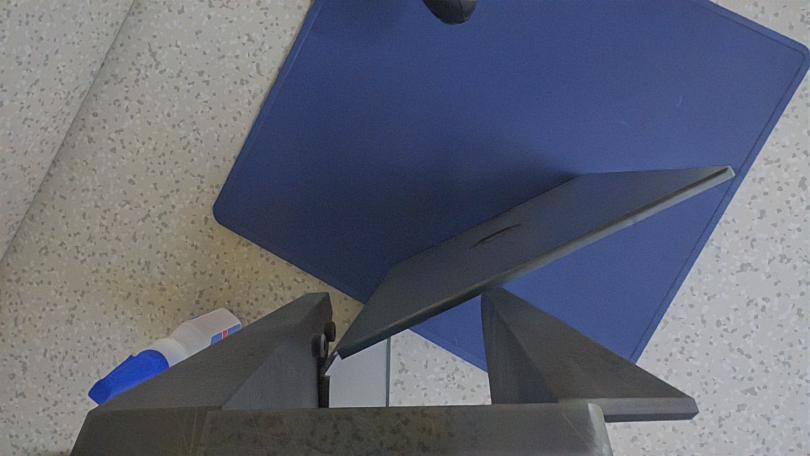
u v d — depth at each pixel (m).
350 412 0.075
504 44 0.303
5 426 0.347
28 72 0.288
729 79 0.291
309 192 0.318
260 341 0.118
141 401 0.085
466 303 0.310
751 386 0.298
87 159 0.336
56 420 0.344
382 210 0.314
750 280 0.297
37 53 0.287
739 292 0.297
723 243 0.298
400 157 0.311
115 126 0.333
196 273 0.331
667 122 0.295
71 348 0.341
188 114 0.328
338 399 0.179
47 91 0.305
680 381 0.302
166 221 0.332
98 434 0.079
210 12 0.325
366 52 0.312
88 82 0.329
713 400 0.301
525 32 0.302
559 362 0.097
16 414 0.346
